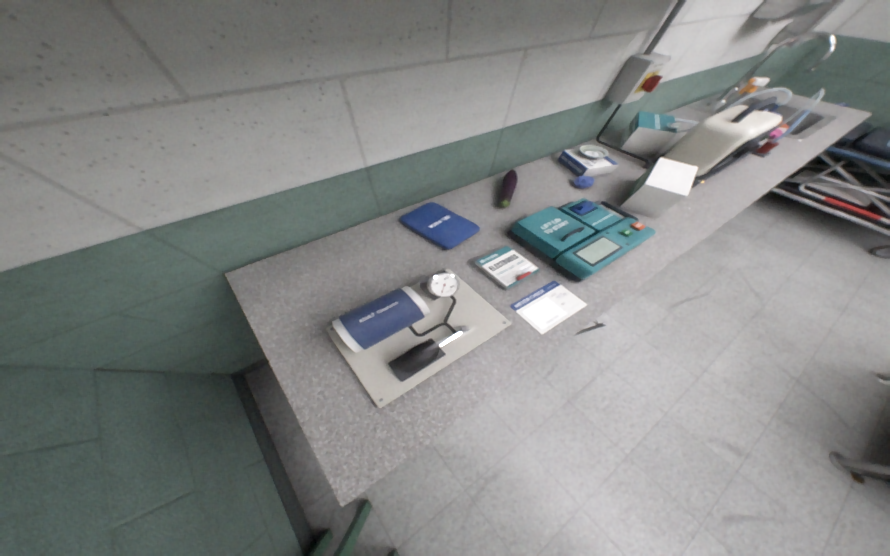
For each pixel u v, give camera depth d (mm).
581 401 1238
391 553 907
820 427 1201
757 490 1054
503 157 912
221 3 313
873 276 1774
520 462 1087
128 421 683
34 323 511
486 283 649
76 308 532
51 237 413
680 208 858
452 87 575
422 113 588
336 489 402
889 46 1720
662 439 1153
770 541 965
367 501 985
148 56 318
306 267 663
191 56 334
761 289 1678
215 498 736
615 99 913
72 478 522
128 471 608
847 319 1559
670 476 1074
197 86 360
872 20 1710
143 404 748
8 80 280
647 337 1450
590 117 1005
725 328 1498
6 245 392
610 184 931
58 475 508
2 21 252
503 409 1207
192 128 395
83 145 349
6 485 448
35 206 373
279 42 368
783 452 1137
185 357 881
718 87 1502
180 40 319
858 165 1946
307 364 516
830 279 1746
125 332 653
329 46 401
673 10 723
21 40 265
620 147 1081
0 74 275
